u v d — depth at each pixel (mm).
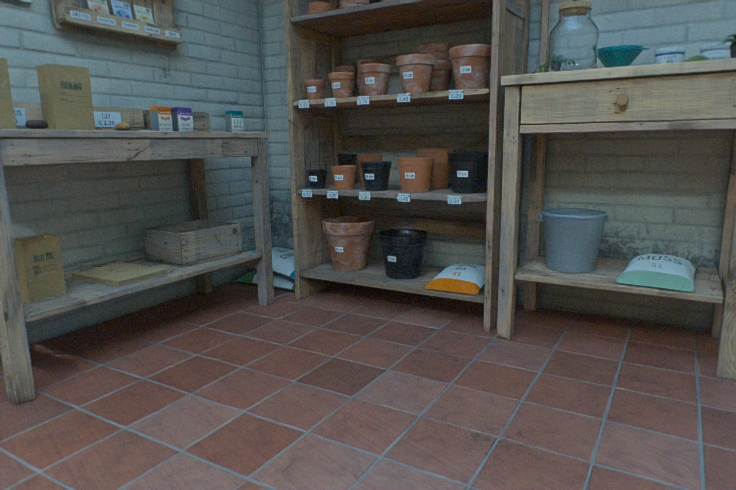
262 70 2775
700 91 1453
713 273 1783
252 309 2240
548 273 1816
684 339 1839
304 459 1170
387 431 1279
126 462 1167
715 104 1441
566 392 1464
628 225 1998
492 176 1819
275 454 1190
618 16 1901
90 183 2012
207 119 2161
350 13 2009
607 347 1778
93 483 1096
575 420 1316
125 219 2152
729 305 1500
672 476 1094
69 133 1483
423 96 1901
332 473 1119
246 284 2645
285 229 2872
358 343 1843
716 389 1469
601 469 1119
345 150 2589
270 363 1685
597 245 1804
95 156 1560
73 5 1872
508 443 1220
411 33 2313
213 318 2131
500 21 1733
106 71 2029
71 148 1497
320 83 2187
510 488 1062
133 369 1656
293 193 2278
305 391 1490
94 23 1890
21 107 1552
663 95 1499
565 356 1708
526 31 2011
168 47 2225
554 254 1835
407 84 1973
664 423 1298
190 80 2377
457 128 2278
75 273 1832
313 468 1137
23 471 1141
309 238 2398
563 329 1956
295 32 2185
